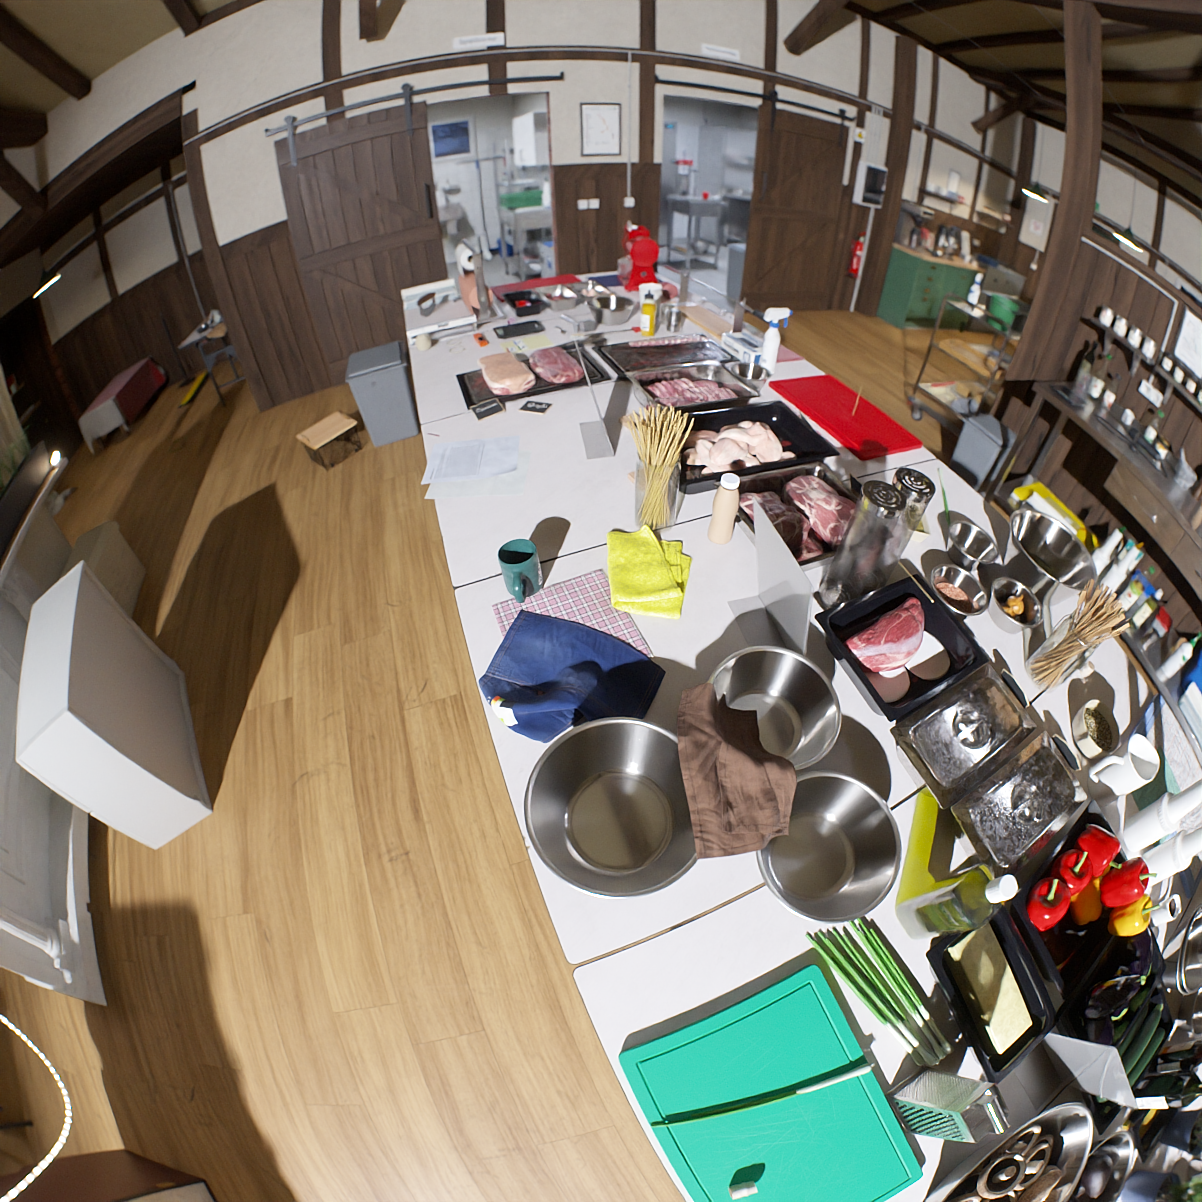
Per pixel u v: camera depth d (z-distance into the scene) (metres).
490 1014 1.073
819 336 4.065
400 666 1.819
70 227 1.859
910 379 3.580
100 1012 0.664
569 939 0.646
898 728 0.791
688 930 0.654
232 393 3.676
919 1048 0.469
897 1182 0.287
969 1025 0.448
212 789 1.437
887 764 0.815
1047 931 0.558
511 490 1.315
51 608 1.022
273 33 1.095
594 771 0.817
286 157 1.994
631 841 0.747
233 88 1.331
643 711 0.896
